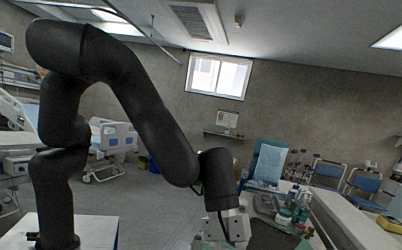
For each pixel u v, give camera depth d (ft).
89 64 1.182
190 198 11.380
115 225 2.799
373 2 5.485
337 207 3.475
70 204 2.079
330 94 11.348
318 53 9.455
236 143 13.489
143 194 10.729
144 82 1.365
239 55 11.873
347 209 3.472
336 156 12.183
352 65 10.094
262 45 9.786
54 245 2.101
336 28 7.086
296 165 11.857
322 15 6.498
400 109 10.746
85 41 1.150
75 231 2.524
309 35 7.941
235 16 7.514
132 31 11.880
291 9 6.500
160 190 11.679
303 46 9.023
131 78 1.340
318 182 12.881
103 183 11.129
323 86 11.322
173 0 7.107
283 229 2.989
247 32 8.718
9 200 7.907
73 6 7.171
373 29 6.720
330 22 6.797
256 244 2.498
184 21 8.584
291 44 9.056
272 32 8.283
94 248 2.305
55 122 1.680
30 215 2.662
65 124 1.727
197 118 13.670
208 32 9.428
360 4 5.659
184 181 1.234
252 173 11.288
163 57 13.076
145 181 12.609
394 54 8.140
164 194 11.240
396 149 11.309
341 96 11.244
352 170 11.736
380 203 11.380
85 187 10.242
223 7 7.146
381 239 2.555
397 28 6.411
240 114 12.888
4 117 10.386
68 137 1.797
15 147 4.296
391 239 2.612
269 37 8.787
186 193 11.977
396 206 10.720
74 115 1.764
